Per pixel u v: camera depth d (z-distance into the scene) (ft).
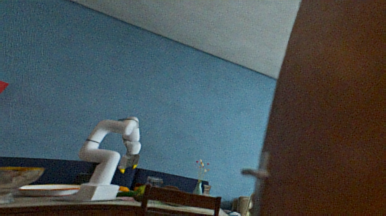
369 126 1.278
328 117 1.585
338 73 1.647
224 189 9.419
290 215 1.621
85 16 6.795
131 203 4.011
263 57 9.686
